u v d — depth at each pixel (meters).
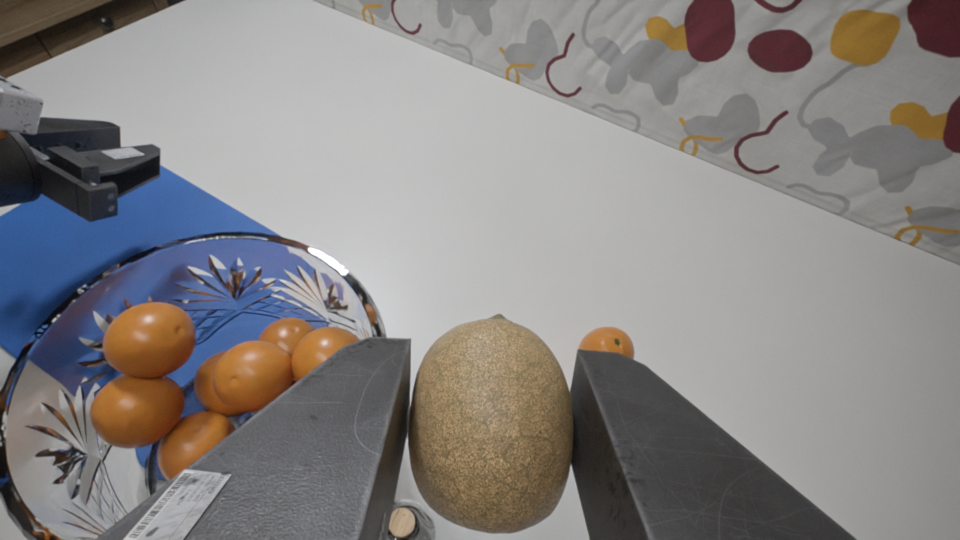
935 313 0.518
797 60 0.511
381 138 0.623
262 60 0.706
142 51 0.699
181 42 0.719
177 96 0.645
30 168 0.339
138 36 0.721
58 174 0.340
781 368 0.466
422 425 0.103
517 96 0.698
